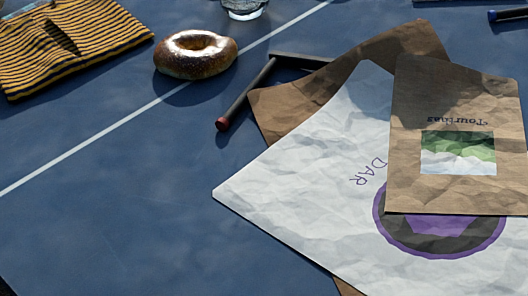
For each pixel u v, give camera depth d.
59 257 0.829
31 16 1.202
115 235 0.845
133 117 0.995
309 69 1.023
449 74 0.956
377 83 0.962
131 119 0.992
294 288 0.769
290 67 1.040
